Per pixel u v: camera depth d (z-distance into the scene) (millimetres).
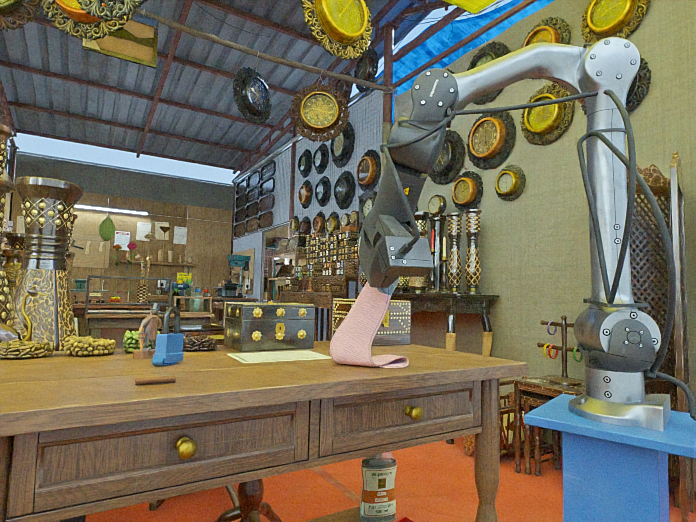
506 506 1838
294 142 5847
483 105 3051
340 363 769
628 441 475
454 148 3199
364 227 728
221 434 582
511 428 2435
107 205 6985
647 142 2138
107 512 1709
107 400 480
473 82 608
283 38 4650
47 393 505
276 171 6387
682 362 1614
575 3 2506
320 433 654
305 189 5261
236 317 938
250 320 914
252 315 917
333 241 4267
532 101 2610
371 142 4271
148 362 742
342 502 1839
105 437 508
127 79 5297
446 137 3351
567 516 540
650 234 1920
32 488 469
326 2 1919
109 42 2747
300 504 1812
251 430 604
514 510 1805
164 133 6670
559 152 2535
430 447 2541
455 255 2972
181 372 657
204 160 7795
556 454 2255
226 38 4625
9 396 487
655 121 2113
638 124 2179
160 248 7369
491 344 2816
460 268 2966
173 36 4610
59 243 1290
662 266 1925
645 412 503
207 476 565
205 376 631
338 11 1993
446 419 789
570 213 2457
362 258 748
